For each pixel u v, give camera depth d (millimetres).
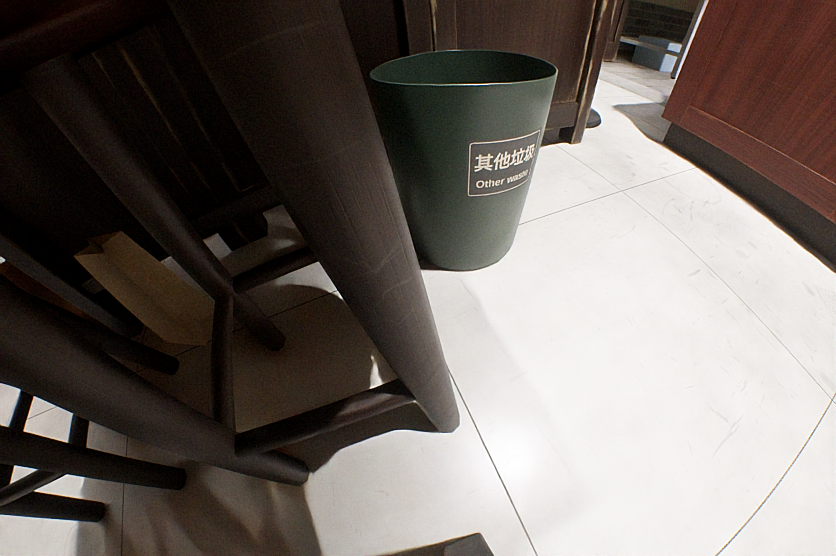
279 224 624
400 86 242
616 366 336
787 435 214
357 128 59
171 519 275
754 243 414
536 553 228
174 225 195
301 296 484
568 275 437
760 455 215
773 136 369
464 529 257
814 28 218
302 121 50
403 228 93
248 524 275
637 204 524
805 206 370
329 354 411
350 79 51
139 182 153
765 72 328
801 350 269
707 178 567
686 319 352
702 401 278
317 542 262
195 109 356
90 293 374
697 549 183
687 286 386
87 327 266
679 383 301
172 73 294
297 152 56
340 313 452
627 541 212
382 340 126
